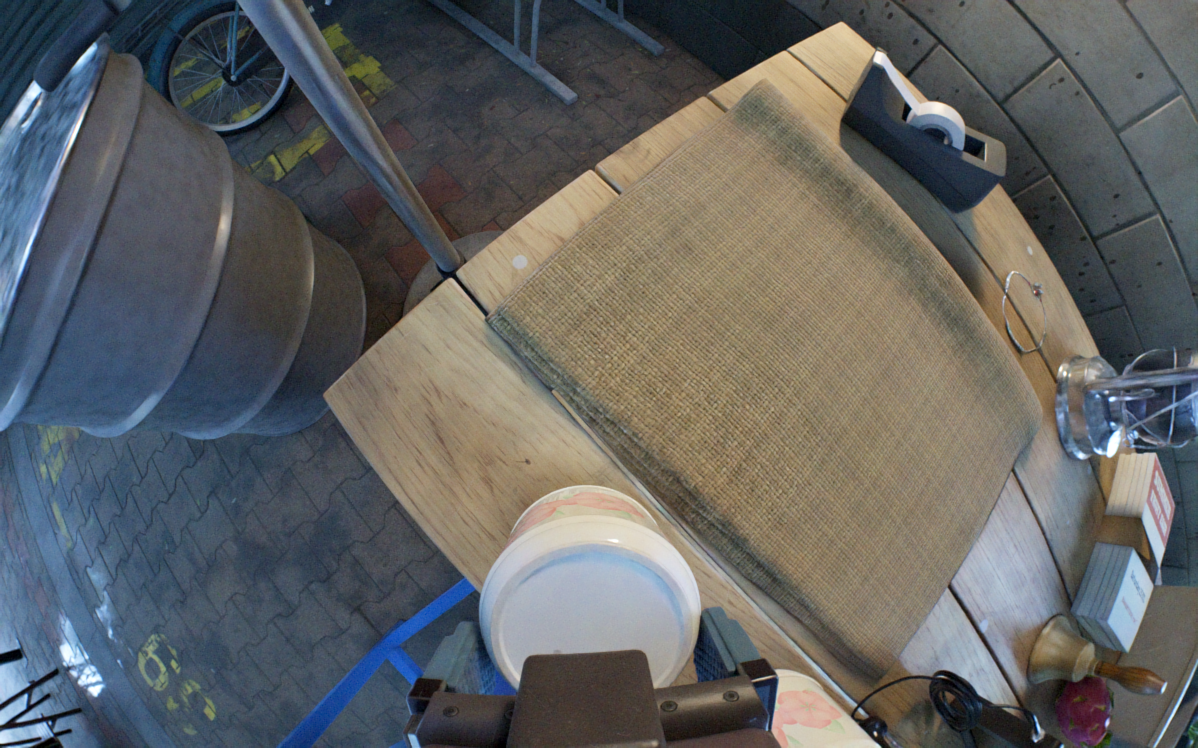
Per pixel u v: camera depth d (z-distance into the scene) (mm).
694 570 247
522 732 65
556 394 813
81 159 225
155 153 346
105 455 913
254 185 626
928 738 231
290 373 778
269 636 895
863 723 226
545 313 257
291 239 722
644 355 257
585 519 154
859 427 261
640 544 145
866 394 264
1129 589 207
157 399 458
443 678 113
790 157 283
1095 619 219
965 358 271
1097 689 187
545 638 137
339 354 942
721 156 281
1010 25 454
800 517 248
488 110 1167
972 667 243
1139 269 490
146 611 846
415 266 1080
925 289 273
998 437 266
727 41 1099
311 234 839
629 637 138
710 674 133
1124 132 374
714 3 1011
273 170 1100
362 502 983
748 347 263
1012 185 703
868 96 266
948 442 264
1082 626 252
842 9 742
